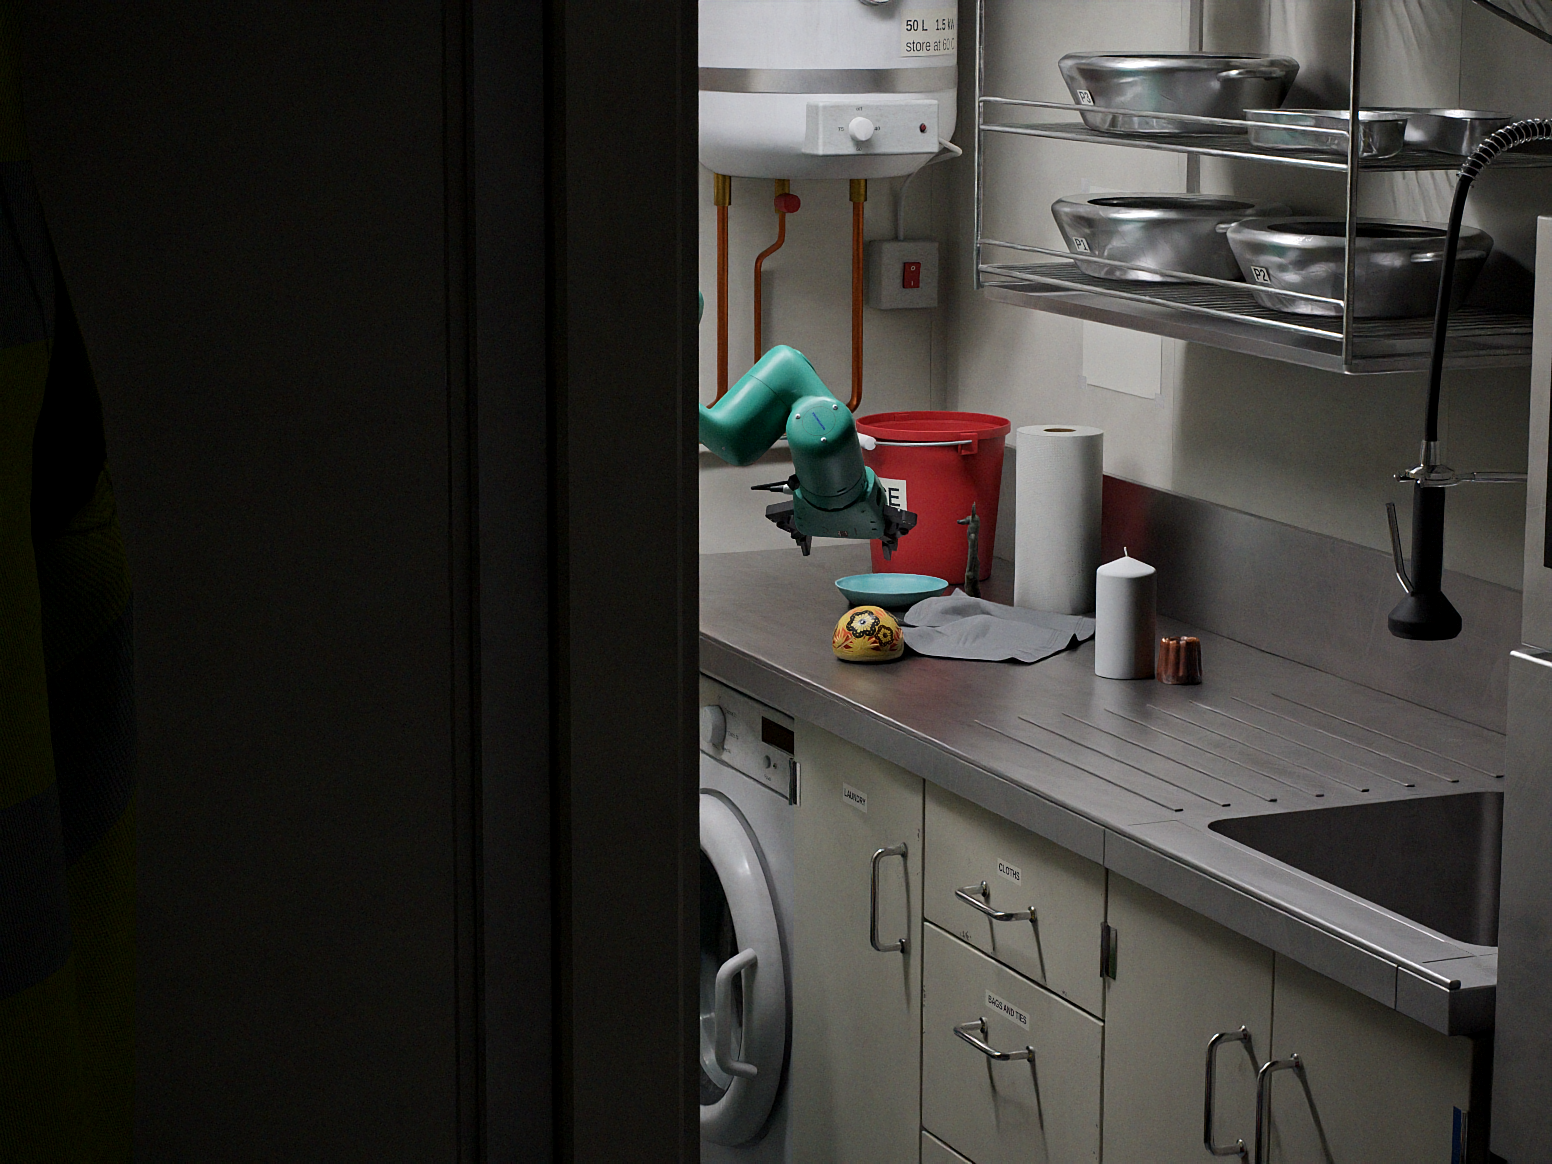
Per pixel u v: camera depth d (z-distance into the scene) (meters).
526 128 1.195
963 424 4.946
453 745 1.226
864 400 5.138
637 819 1.243
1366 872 3.632
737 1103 4.498
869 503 3.988
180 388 1.168
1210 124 4.093
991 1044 3.844
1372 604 4.155
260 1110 1.219
